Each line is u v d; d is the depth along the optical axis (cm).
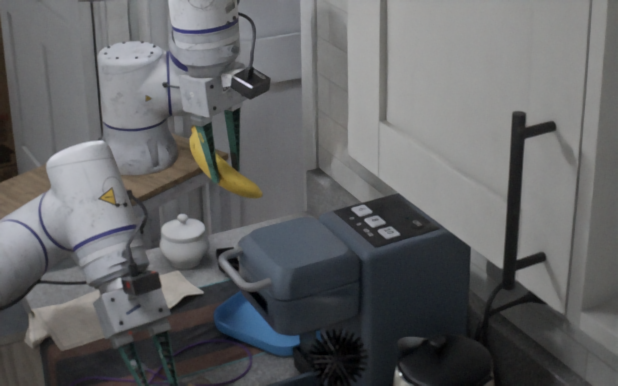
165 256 189.6
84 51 313.8
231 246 198.6
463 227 105.6
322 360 127.7
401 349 133.8
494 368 158.7
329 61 199.9
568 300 91.8
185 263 189.1
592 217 87.9
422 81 110.2
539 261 93.6
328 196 202.1
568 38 87.2
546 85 90.7
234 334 168.0
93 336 168.8
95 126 321.6
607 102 85.2
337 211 146.7
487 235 102.0
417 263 139.8
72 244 148.2
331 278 133.6
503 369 156.5
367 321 138.6
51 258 151.4
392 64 115.2
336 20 195.0
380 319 139.3
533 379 149.8
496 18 97.2
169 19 298.9
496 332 156.9
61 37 329.2
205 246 190.6
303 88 210.5
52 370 164.2
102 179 149.2
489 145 101.0
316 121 208.6
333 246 137.0
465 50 102.4
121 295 144.9
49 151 365.3
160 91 251.5
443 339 128.8
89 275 145.8
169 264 192.0
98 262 145.1
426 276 141.2
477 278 165.0
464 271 144.4
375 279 137.1
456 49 103.8
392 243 138.3
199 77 158.4
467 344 131.0
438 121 108.6
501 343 156.1
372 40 116.7
